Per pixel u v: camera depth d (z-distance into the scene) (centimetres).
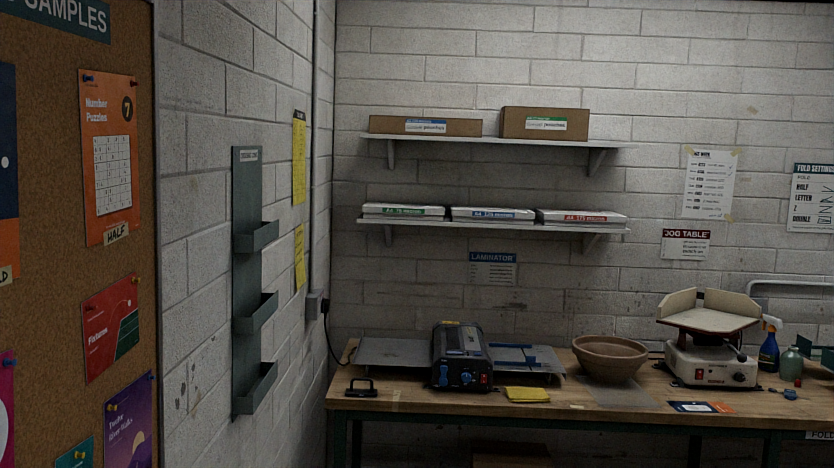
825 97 281.0
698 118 283.5
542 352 264.0
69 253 76.3
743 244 290.2
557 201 289.3
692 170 286.0
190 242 118.6
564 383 247.8
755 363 245.1
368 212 266.4
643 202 288.6
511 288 295.1
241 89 146.6
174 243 111.8
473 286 295.4
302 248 226.4
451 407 224.7
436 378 233.3
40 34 69.0
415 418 229.0
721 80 280.8
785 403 236.4
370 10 279.8
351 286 296.5
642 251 291.5
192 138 117.6
